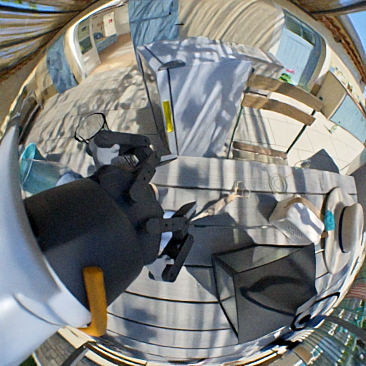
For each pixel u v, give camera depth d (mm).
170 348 183
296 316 59
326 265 263
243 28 1122
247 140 1351
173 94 530
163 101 541
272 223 327
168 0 675
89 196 56
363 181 549
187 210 163
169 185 380
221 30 1229
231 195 351
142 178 109
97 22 1924
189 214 161
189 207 172
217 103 683
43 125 1544
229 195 351
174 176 386
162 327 229
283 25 834
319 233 236
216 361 117
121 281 51
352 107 1024
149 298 262
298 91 450
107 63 2236
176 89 513
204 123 791
